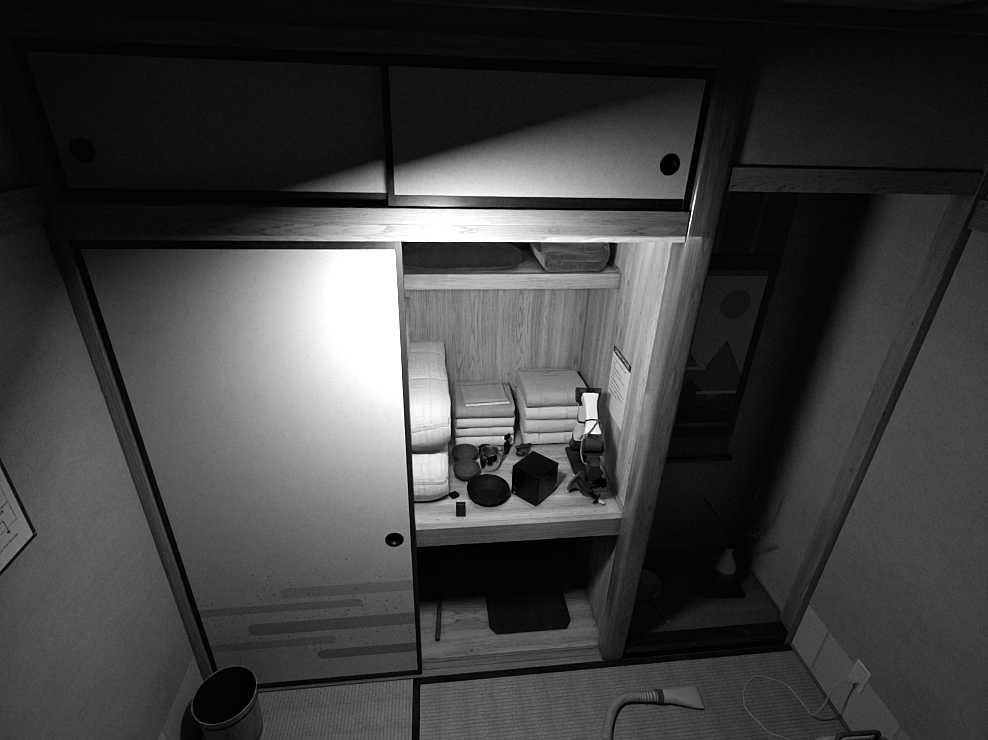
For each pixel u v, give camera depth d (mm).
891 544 1963
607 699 2273
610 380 2300
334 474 1803
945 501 1751
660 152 1443
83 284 1427
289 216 1396
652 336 1854
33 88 1245
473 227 1464
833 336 2217
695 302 1643
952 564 1733
